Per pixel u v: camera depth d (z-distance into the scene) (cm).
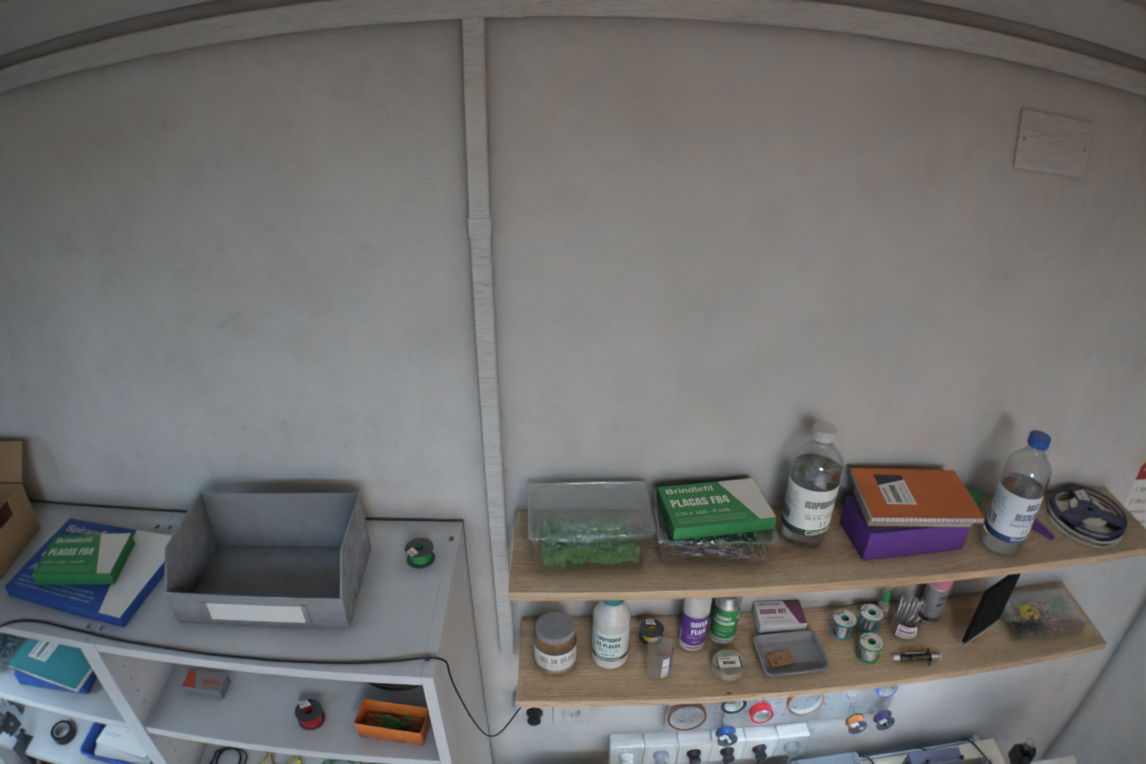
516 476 120.3
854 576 105.6
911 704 156.2
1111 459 121.1
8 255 98.4
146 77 86.5
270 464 119.0
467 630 126.3
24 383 110.6
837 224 99.2
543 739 157.7
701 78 89.4
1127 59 83.5
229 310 104.9
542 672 123.4
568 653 120.6
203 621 97.6
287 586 106.4
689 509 109.5
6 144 89.1
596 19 85.6
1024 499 101.6
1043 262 101.2
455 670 110.6
